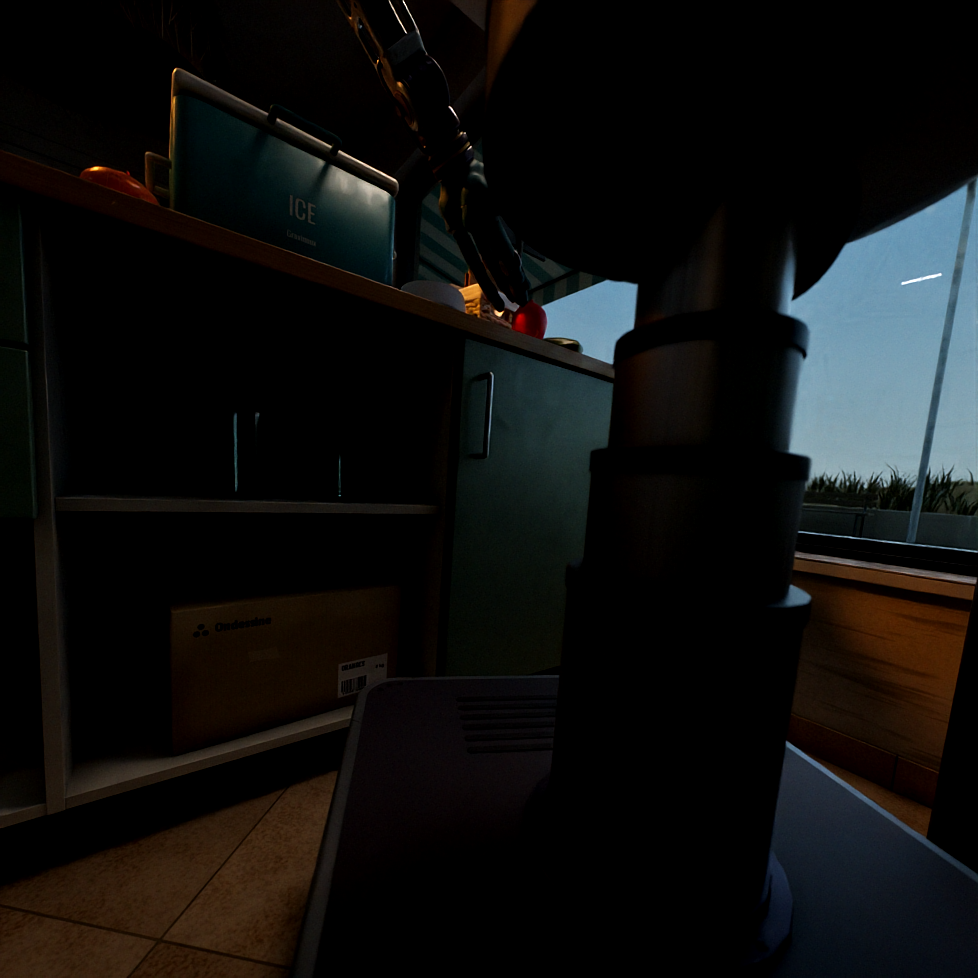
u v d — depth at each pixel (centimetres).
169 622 67.5
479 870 32.7
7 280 48.6
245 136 67.9
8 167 46.9
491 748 47.5
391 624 91.0
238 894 58.2
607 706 29.3
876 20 20.6
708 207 26.8
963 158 28.3
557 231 39.3
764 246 26.6
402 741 48.0
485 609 97.1
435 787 41.2
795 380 27.7
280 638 76.8
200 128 64.5
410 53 70.2
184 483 105.7
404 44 69.2
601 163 30.8
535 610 106.8
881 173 30.0
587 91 25.3
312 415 121.4
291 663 78.6
